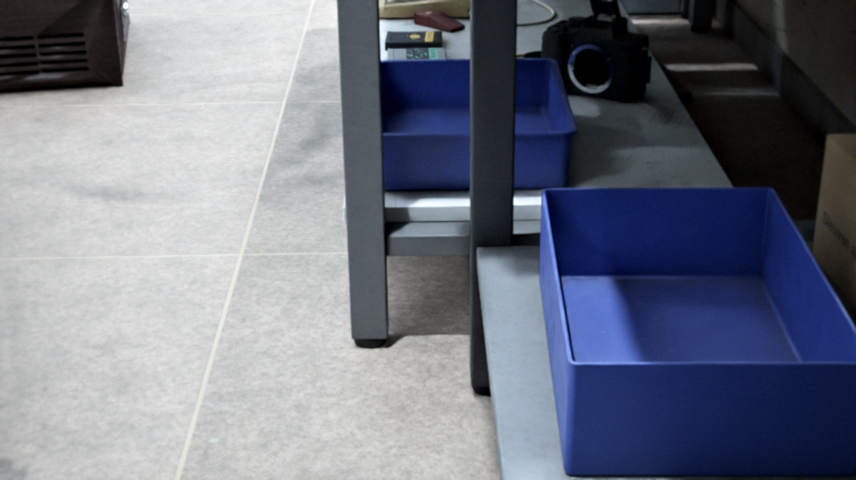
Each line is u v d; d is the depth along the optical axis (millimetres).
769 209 1087
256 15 2652
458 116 1585
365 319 1345
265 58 2364
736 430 838
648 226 1102
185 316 1436
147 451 1191
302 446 1195
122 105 2124
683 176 1403
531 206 1337
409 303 1457
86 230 1657
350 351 1358
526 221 1342
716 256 1112
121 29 2309
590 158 1457
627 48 1602
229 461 1174
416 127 1550
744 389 825
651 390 827
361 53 1222
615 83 1629
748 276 1119
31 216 1702
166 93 2180
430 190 1376
